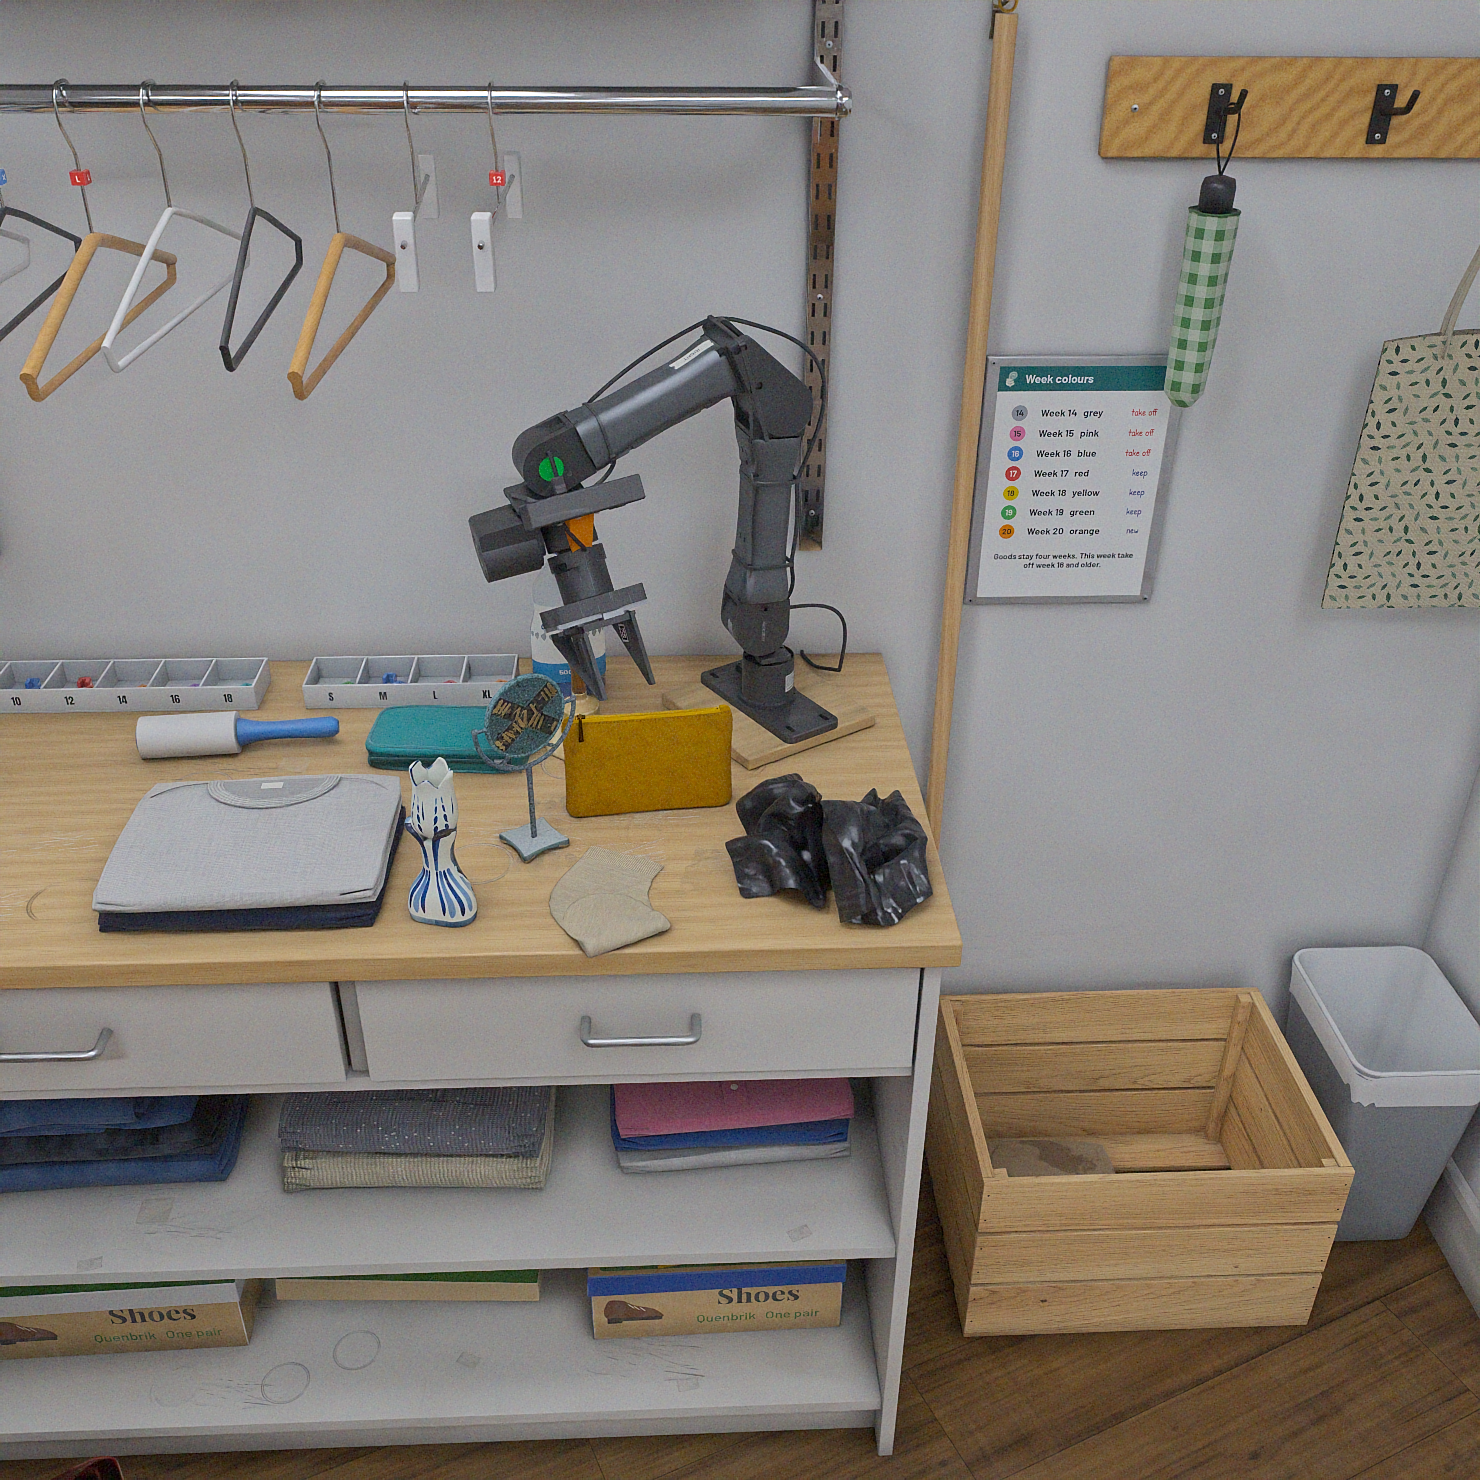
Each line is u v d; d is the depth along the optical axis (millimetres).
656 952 1392
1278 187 1640
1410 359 1671
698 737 1549
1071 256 1668
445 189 1599
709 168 1601
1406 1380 1966
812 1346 1889
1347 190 1646
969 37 1547
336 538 1801
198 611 1842
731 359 1500
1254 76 1562
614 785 1562
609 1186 1752
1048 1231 1922
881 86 1567
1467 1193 2092
